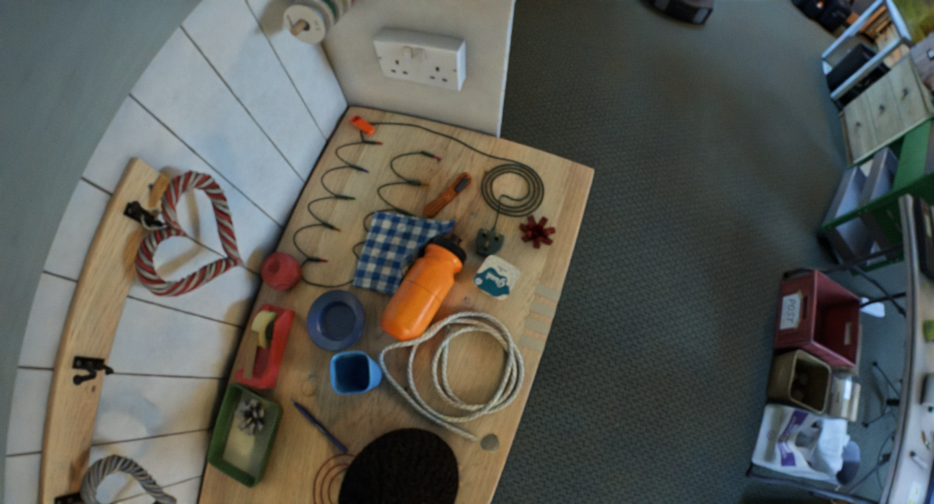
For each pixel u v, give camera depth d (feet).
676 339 4.507
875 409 4.347
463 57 1.565
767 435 4.201
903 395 2.108
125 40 0.437
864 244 4.425
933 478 1.859
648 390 4.440
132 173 0.935
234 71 1.213
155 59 0.824
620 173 4.763
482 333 2.046
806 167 4.835
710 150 4.828
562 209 2.123
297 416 2.002
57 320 0.839
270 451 1.950
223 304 1.825
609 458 4.354
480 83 1.761
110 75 0.493
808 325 3.817
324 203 2.139
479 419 1.997
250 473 1.946
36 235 0.530
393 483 1.503
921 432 1.958
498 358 2.031
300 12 1.102
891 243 3.349
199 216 1.423
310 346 2.044
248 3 1.052
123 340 1.188
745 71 5.071
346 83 2.016
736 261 4.623
